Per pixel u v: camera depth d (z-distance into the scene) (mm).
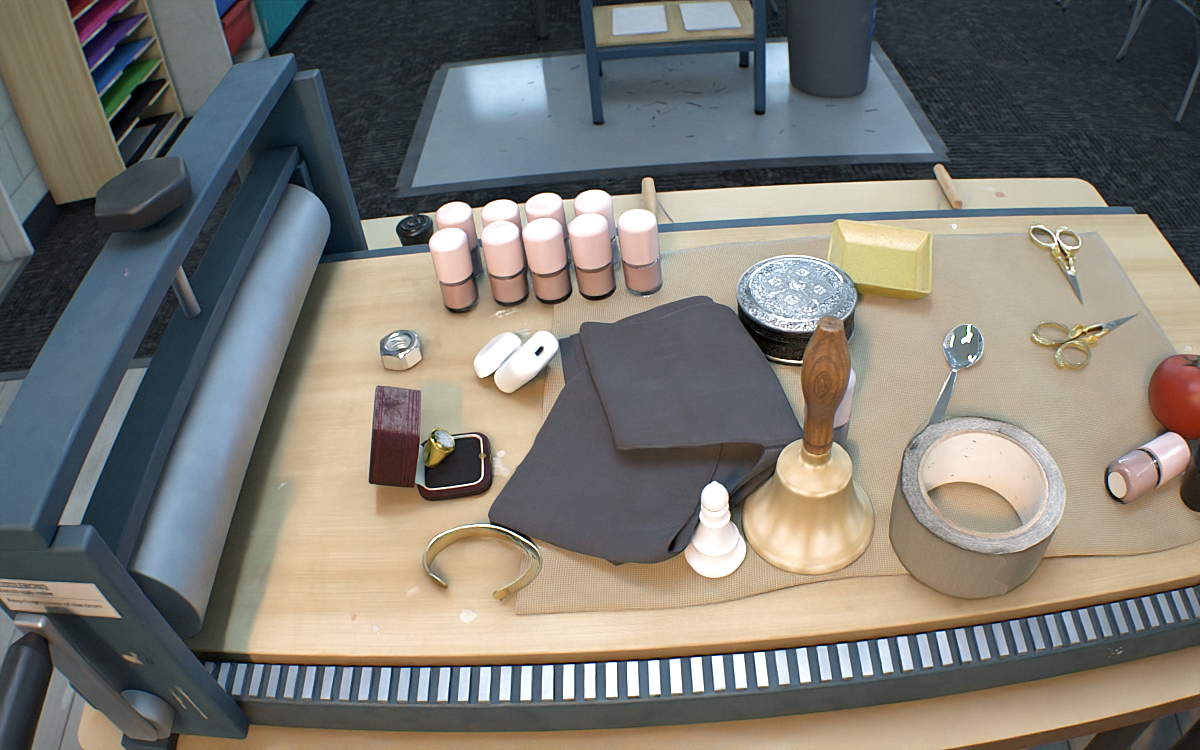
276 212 710
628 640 501
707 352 629
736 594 515
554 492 574
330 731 532
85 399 405
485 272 765
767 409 579
